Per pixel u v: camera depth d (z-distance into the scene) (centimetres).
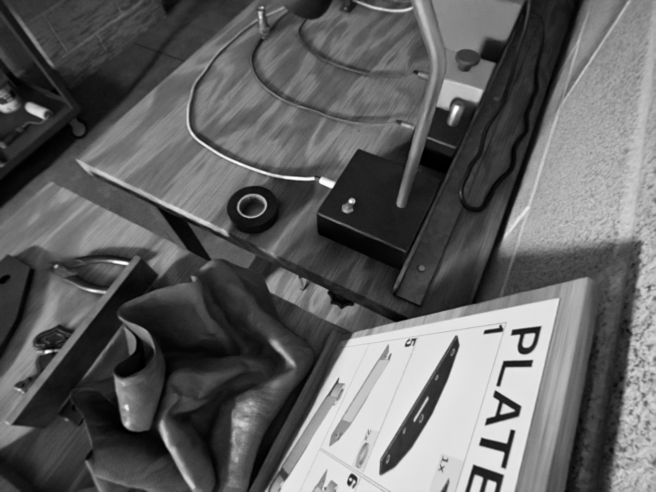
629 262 18.5
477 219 53.6
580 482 14.9
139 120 63.2
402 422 22.4
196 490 33.1
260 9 70.2
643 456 12.4
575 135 38.8
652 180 19.7
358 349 36.5
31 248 50.9
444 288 48.3
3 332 44.2
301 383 42.5
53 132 164.6
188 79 68.5
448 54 61.2
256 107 64.8
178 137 61.3
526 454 13.9
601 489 13.6
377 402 26.6
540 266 31.3
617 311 18.1
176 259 50.2
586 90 42.7
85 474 38.0
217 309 44.0
